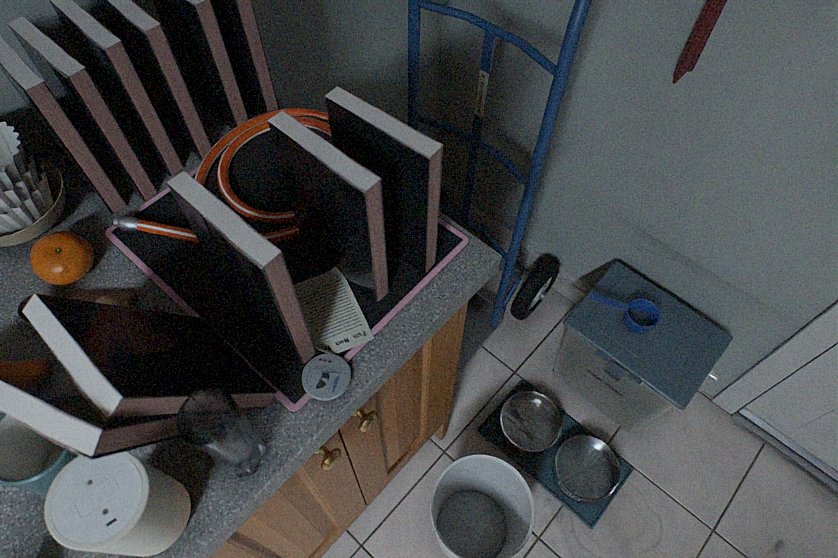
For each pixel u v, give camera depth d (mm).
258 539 833
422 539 1390
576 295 1717
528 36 1243
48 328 474
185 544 556
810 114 941
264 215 753
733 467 1486
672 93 1091
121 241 750
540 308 1741
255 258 482
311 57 1140
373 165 624
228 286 663
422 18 1335
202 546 556
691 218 1249
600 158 1322
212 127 870
